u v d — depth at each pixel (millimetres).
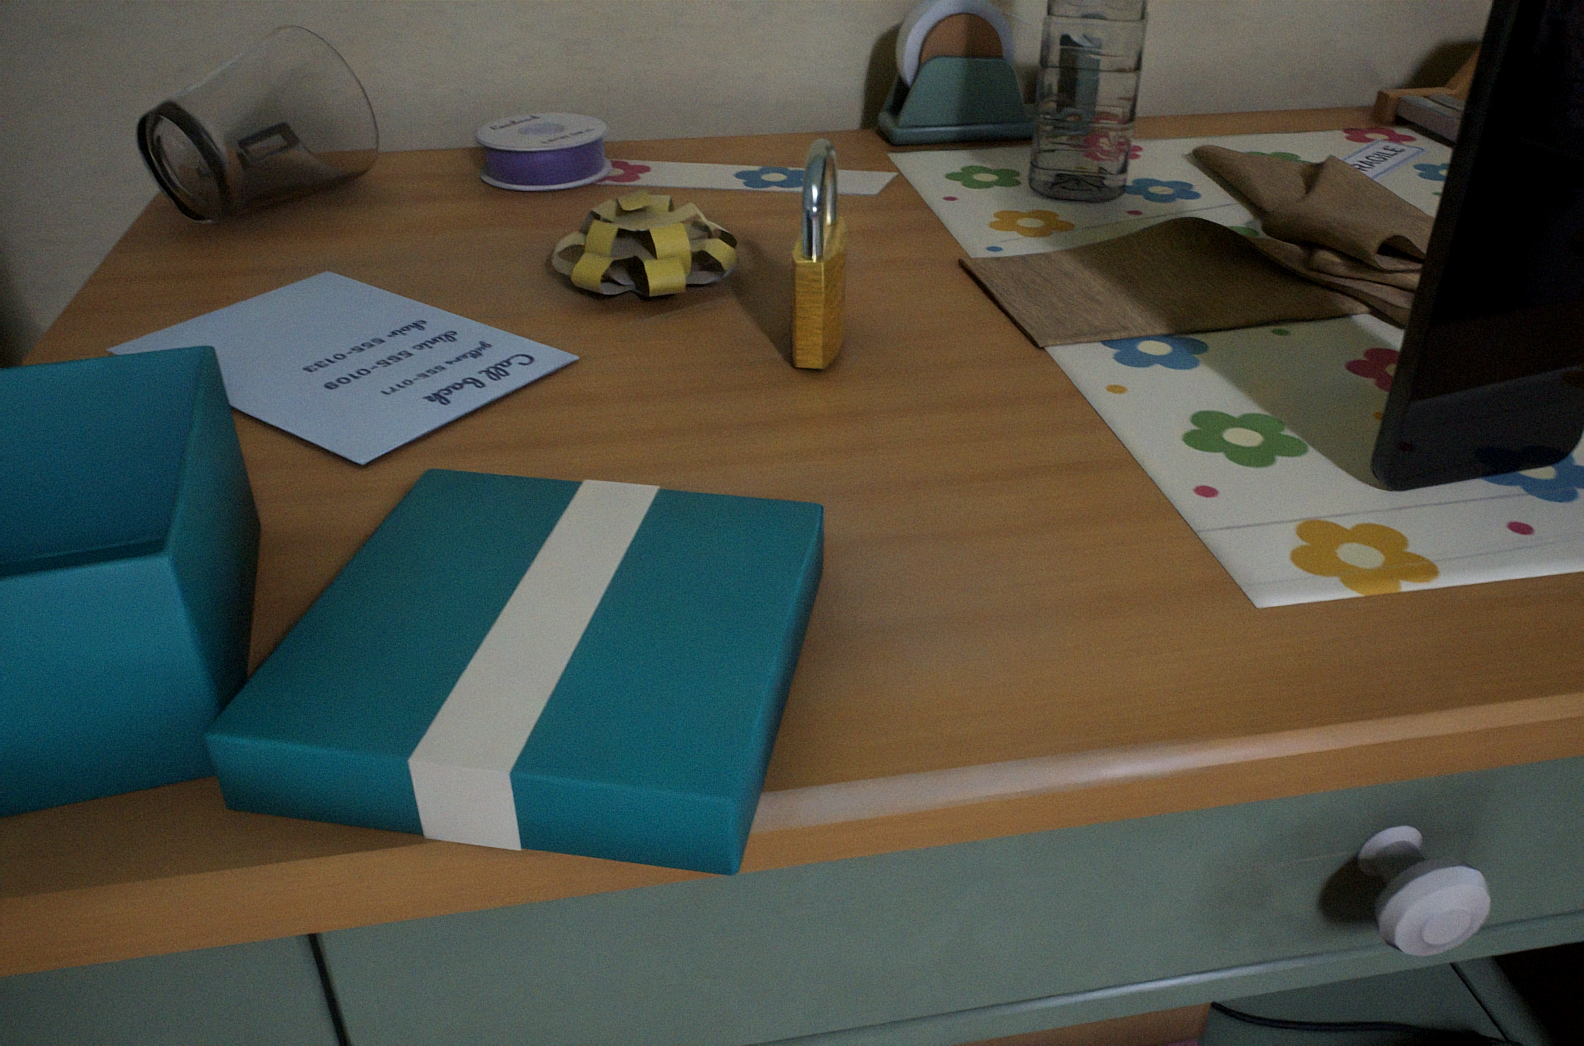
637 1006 339
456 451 424
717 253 533
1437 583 361
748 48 764
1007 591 357
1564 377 397
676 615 310
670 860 268
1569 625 345
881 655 332
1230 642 338
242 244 590
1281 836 352
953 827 298
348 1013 320
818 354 472
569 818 267
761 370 478
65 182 732
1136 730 308
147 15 697
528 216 625
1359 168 694
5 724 271
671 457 421
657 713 279
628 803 262
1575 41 336
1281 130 764
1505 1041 884
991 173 688
